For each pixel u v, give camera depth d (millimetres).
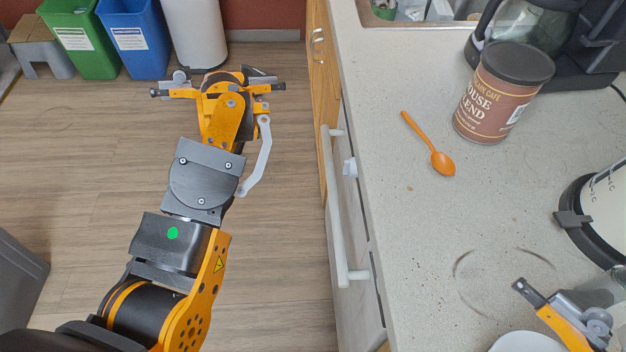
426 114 652
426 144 606
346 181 888
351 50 771
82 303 1311
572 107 675
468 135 606
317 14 1463
